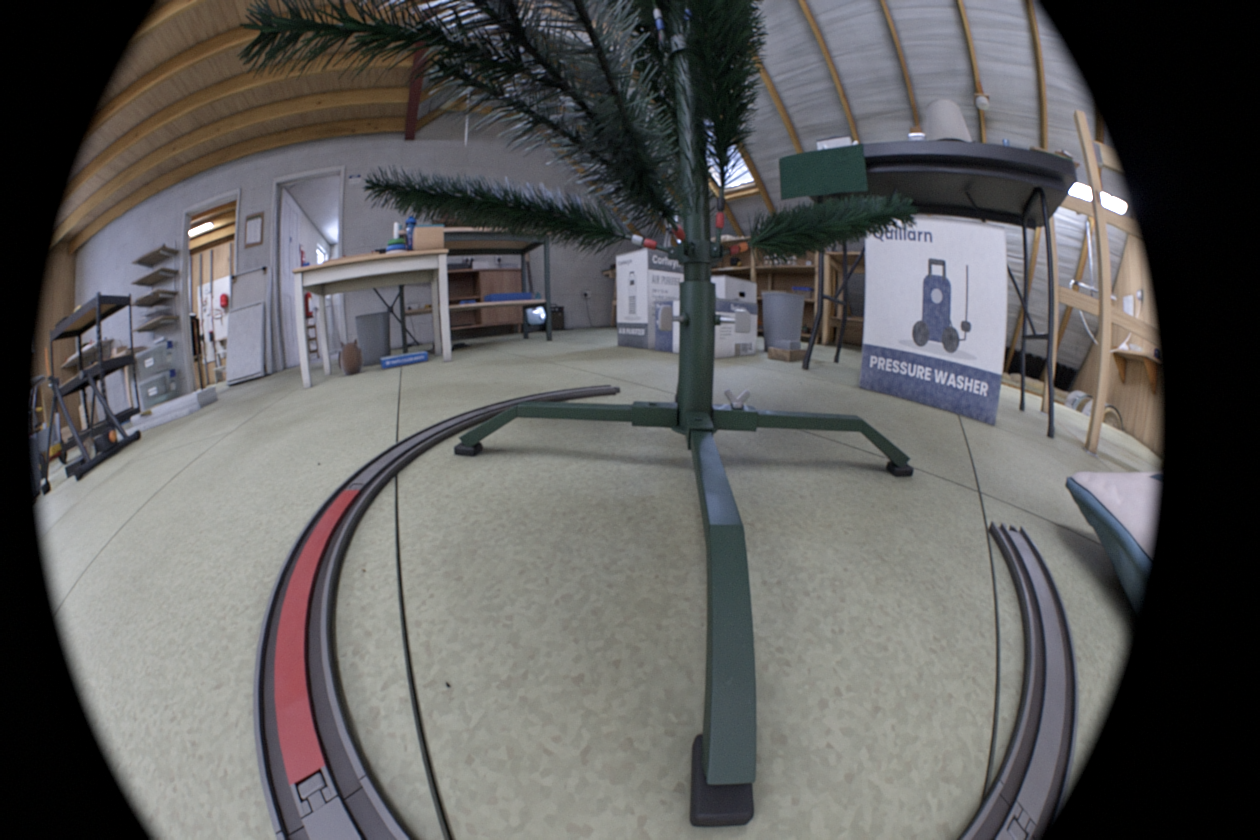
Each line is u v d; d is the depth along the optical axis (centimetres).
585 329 443.2
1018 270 114.6
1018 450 31.2
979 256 42.3
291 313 303.6
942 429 46.5
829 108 171.3
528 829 8.3
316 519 26.3
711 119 24.5
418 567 23.1
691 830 8.0
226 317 356.9
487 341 298.3
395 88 217.9
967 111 77.1
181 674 6.4
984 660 8.3
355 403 80.0
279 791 5.4
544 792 9.8
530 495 34.4
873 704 10.4
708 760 9.0
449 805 8.6
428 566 23.3
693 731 12.2
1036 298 107.1
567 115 16.7
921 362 64.8
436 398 79.8
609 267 505.3
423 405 73.3
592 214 36.0
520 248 273.1
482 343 275.6
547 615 19.7
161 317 131.7
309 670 12.0
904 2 56.6
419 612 18.9
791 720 11.5
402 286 183.5
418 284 356.0
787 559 22.7
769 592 20.0
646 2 25.2
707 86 22.8
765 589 20.3
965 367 52.5
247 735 6.9
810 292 290.0
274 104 145.0
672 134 32.2
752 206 325.2
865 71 122.8
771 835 6.9
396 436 53.0
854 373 110.8
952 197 63.9
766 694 13.2
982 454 33.2
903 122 131.2
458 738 11.7
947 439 41.3
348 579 20.5
